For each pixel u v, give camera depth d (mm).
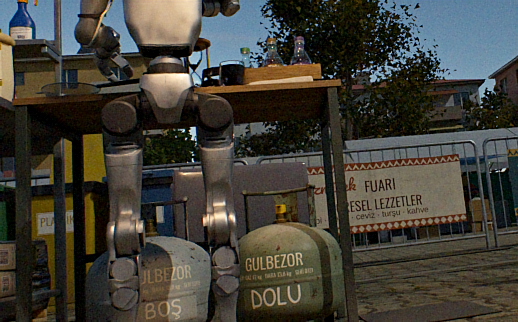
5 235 4216
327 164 2343
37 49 2219
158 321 1726
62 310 2155
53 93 1817
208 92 1841
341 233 1844
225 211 1607
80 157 2176
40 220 4213
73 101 1761
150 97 1583
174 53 1721
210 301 1878
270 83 1915
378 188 5826
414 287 3030
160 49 1653
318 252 1863
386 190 5836
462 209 5949
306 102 2103
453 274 3614
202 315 1827
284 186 3338
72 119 1970
